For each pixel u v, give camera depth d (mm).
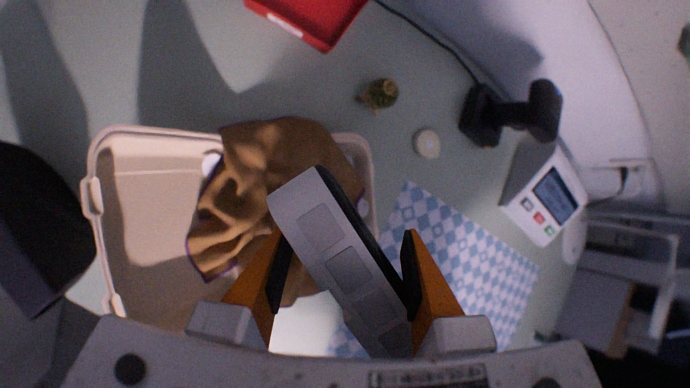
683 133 300
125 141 190
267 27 369
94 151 158
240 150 312
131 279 207
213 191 290
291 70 388
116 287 189
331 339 430
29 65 229
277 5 369
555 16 324
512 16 376
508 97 570
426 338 68
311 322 417
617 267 1313
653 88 283
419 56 470
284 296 327
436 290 77
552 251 672
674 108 280
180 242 274
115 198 199
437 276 82
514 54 455
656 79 267
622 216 719
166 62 318
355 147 403
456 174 510
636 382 1390
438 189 495
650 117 331
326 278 88
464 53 514
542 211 550
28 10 215
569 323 1489
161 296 238
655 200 541
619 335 1178
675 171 380
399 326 89
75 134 272
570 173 507
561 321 1551
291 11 378
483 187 540
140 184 227
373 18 433
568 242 671
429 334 66
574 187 523
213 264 294
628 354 1569
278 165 351
